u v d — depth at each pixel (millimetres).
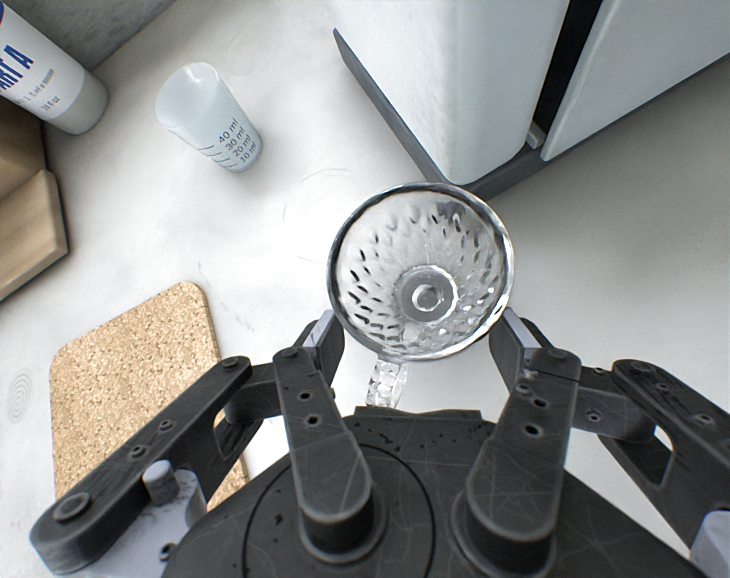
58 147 344
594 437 154
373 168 223
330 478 50
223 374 95
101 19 342
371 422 73
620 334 160
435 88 113
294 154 246
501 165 166
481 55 93
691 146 169
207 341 226
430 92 119
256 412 101
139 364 239
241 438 96
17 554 238
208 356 223
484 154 141
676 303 156
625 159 177
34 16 319
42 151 337
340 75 251
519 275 180
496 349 126
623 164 177
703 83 174
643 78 130
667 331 154
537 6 87
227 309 232
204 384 91
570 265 173
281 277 225
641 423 80
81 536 53
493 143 136
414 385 183
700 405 68
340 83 249
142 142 304
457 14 83
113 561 55
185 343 231
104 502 58
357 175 225
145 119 310
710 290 153
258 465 199
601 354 160
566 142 150
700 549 53
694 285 155
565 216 179
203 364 222
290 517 53
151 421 77
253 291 229
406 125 188
